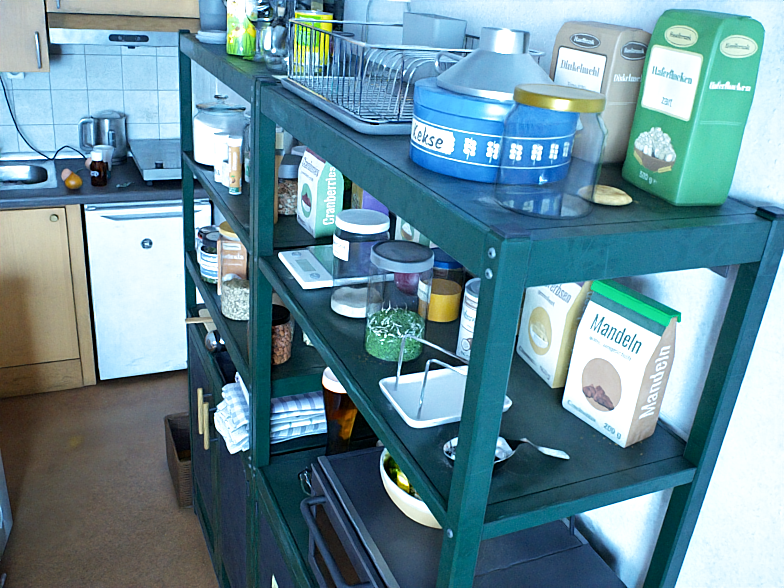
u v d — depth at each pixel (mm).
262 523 1570
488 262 638
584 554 1052
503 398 686
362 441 1682
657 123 787
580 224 682
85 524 2461
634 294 881
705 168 760
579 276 667
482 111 758
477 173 785
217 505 2089
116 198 2926
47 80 3172
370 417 931
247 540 1743
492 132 766
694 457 879
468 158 782
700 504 908
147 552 2374
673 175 764
